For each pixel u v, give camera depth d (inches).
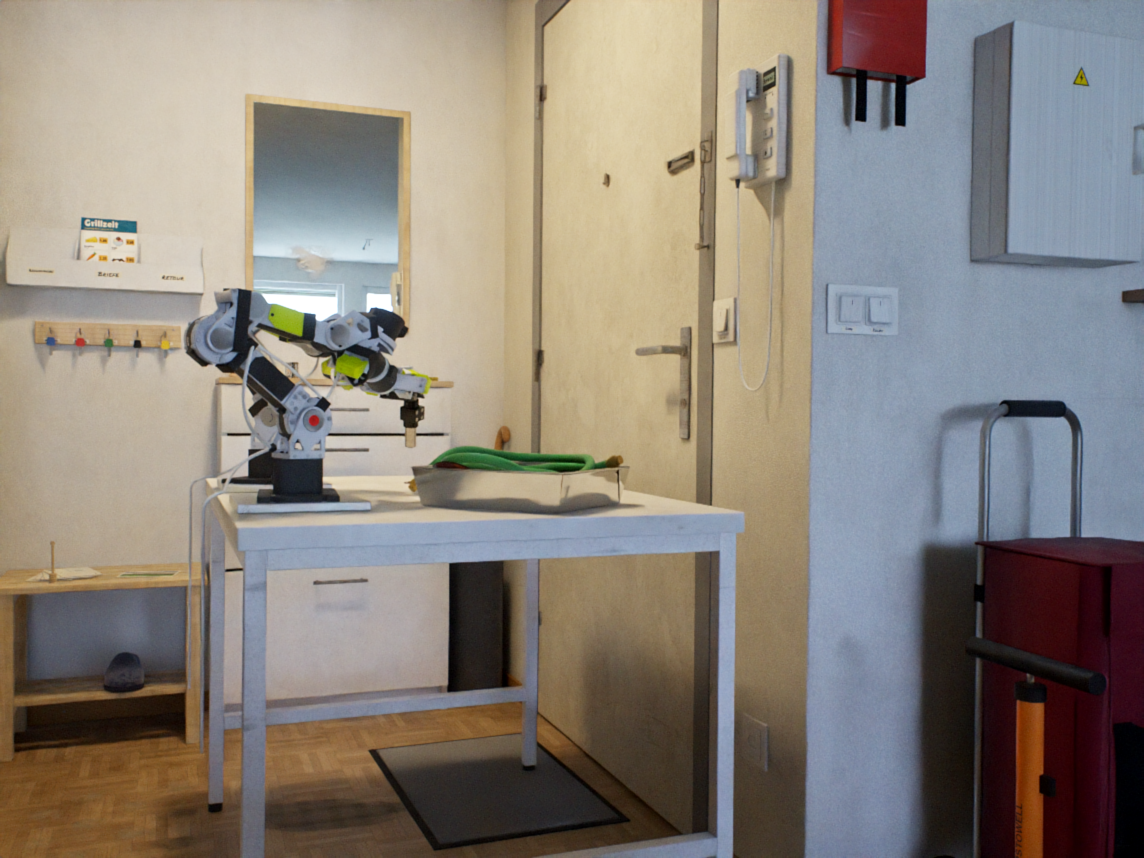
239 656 121.36
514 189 137.53
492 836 91.79
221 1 128.67
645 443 99.66
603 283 109.46
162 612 127.78
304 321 70.18
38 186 122.31
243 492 82.19
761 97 78.36
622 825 94.90
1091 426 82.40
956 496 78.16
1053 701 65.20
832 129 73.85
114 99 124.84
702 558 88.33
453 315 139.27
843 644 75.05
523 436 133.78
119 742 117.13
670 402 94.69
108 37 124.51
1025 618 67.35
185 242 127.65
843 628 75.03
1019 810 59.67
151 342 126.14
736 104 78.25
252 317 67.94
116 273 122.43
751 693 81.18
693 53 90.77
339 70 133.61
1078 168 76.45
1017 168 74.59
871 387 75.42
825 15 73.45
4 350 121.46
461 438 139.99
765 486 79.31
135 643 126.84
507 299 140.29
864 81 72.85
